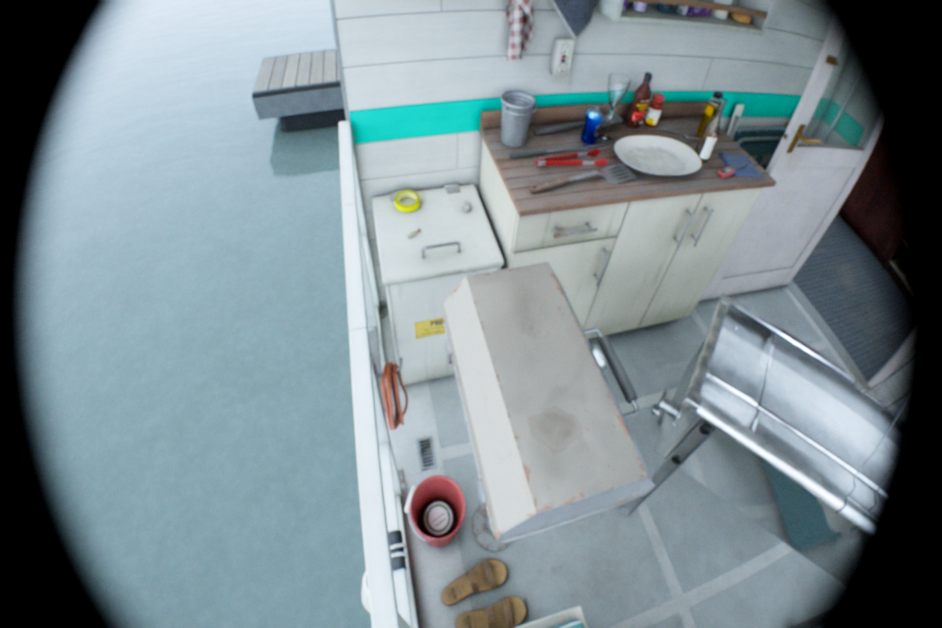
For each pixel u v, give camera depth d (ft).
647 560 4.862
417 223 5.229
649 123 5.495
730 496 3.900
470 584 4.630
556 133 5.248
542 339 2.656
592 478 2.120
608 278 5.592
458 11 4.264
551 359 2.564
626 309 6.255
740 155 5.158
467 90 4.907
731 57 5.369
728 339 4.452
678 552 4.914
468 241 5.060
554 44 4.733
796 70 5.729
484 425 2.436
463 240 5.067
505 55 4.726
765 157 6.552
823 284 8.041
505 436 2.292
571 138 5.189
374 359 4.519
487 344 2.614
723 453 3.672
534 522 2.137
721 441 3.614
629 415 2.647
